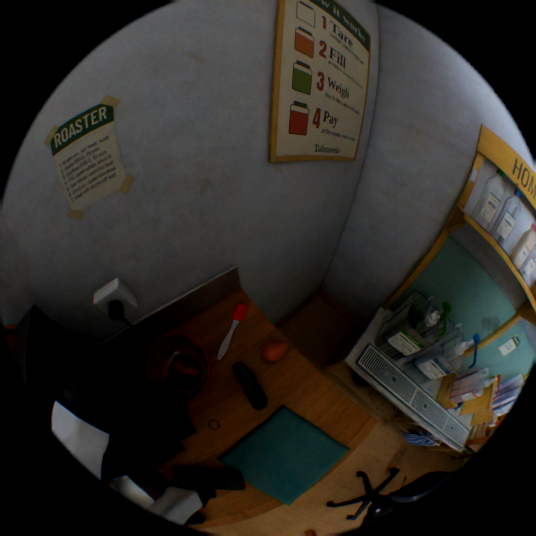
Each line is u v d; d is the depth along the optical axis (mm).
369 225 864
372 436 582
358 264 1059
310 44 139
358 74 266
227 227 413
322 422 281
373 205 783
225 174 316
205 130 223
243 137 282
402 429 501
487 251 292
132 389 211
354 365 699
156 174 216
